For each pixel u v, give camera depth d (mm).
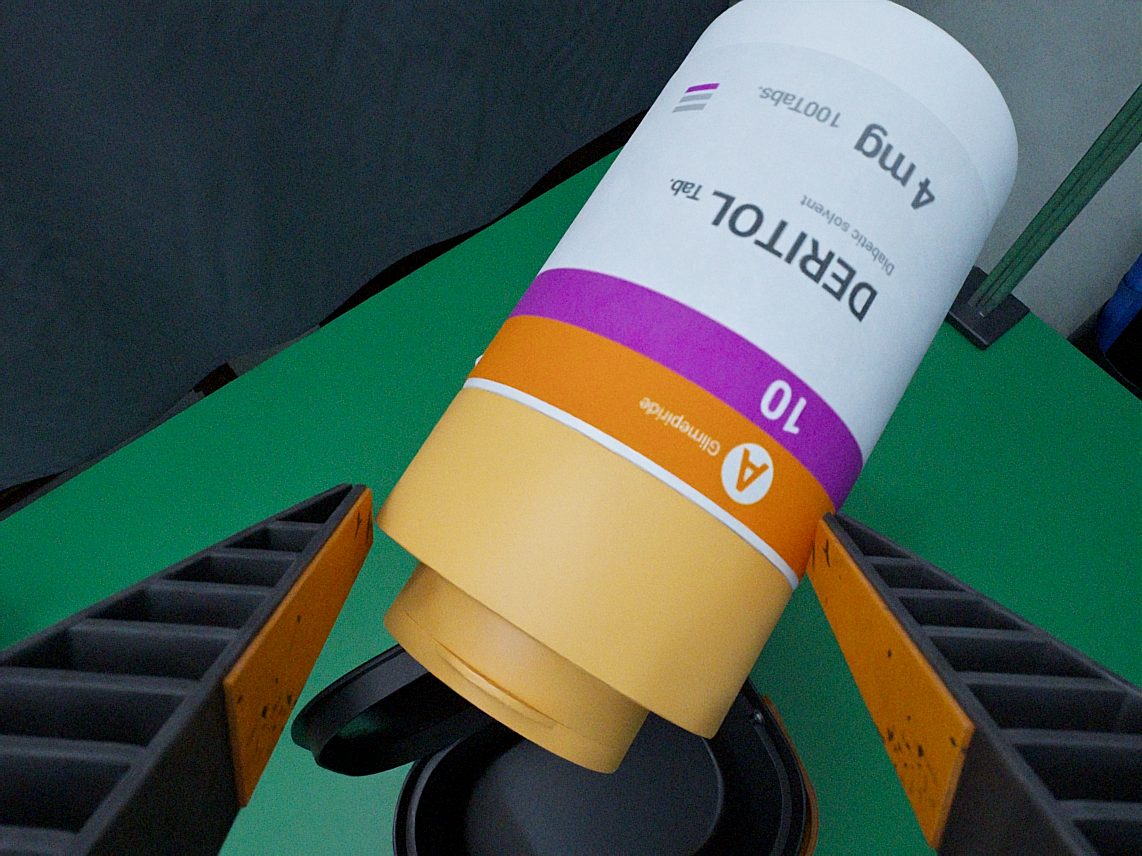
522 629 117
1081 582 567
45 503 602
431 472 137
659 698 122
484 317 674
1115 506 593
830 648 549
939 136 139
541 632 117
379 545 585
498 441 130
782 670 542
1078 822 71
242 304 605
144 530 591
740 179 135
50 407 551
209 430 628
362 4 491
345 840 498
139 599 101
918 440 619
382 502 600
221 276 572
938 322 153
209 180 501
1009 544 581
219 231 537
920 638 100
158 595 102
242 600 102
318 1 473
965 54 142
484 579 120
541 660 128
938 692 91
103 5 388
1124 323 1146
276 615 98
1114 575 569
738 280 129
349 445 621
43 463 595
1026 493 598
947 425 625
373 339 665
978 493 599
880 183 135
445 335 666
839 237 132
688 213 135
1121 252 1253
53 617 562
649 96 770
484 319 673
